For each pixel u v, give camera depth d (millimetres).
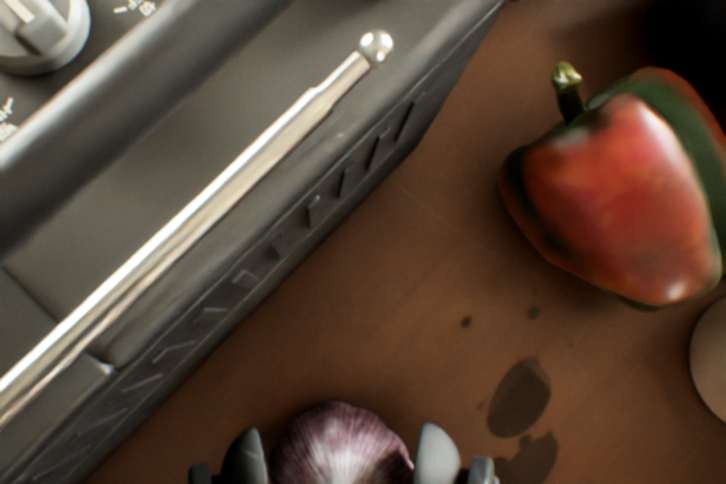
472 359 254
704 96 277
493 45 274
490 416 250
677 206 195
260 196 118
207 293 121
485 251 261
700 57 240
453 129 267
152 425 242
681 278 202
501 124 269
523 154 217
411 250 258
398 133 163
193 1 82
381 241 258
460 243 260
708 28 229
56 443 116
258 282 175
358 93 122
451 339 254
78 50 118
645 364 258
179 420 243
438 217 261
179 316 119
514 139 268
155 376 152
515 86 272
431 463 188
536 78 273
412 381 251
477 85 271
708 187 205
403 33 125
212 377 246
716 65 235
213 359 247
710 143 204
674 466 254
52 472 134
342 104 122
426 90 144
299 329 251
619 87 232
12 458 109
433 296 256
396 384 250
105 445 180
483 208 263
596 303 261
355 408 229
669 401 257
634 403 256
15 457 109
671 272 202
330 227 214
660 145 194
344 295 254
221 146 119
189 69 83
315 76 122
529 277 260
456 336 255
